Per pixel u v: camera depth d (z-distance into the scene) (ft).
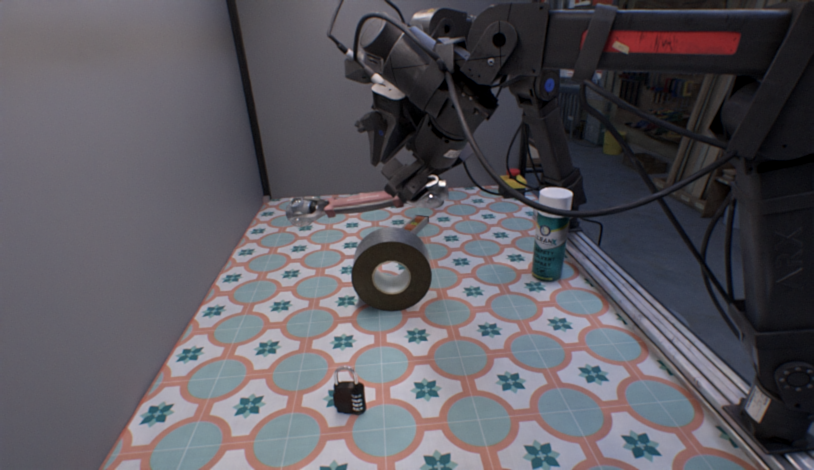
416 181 1.726
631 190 13.143
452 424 1.899
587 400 1.998
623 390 2.046
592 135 18.452
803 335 1.415
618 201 12.350
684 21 1.177
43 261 1.538
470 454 1.762
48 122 1.606
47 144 1.594
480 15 1.310
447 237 3.631
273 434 1.880
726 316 1.795
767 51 1.151
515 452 1.764
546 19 1.262
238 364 2.292
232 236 3.516
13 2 1.484
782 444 1.623
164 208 2.432
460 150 1.669
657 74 14.806
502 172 4.753
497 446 1.792
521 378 2.137
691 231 10.417
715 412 1.865
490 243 3.504
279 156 4.455
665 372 2.144
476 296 2.810
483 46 1.324
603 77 18.197
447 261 3.251
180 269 2.574
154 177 2.345
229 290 2.971
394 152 2.167
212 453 1.803
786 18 1.112
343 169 4.576
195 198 2.853
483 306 2.706
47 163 1.588
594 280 2.865
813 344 1.418
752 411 1.666
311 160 4.503
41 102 1.579
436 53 1.408
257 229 3.906
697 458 1.714
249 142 4.175
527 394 2.042
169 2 2.669
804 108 1.137
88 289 1.762
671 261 9.127
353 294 2.877
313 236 3.732
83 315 1.722
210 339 2.491
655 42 1.220
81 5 1.839
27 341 1.446
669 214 1.492
